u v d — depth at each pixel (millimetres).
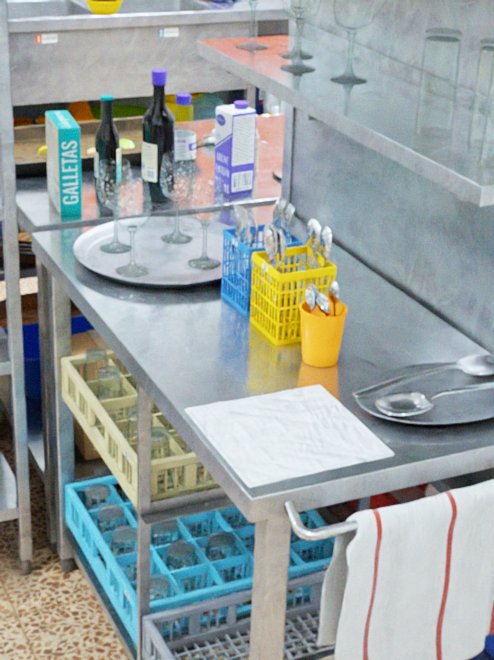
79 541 2758
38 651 2667
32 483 3291
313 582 2526
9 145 2467
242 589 2500
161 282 2296
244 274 2311
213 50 2450
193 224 2621
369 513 1707
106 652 2672
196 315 2220
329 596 1784
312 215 2684
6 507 2822
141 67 5117
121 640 2537
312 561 2700
